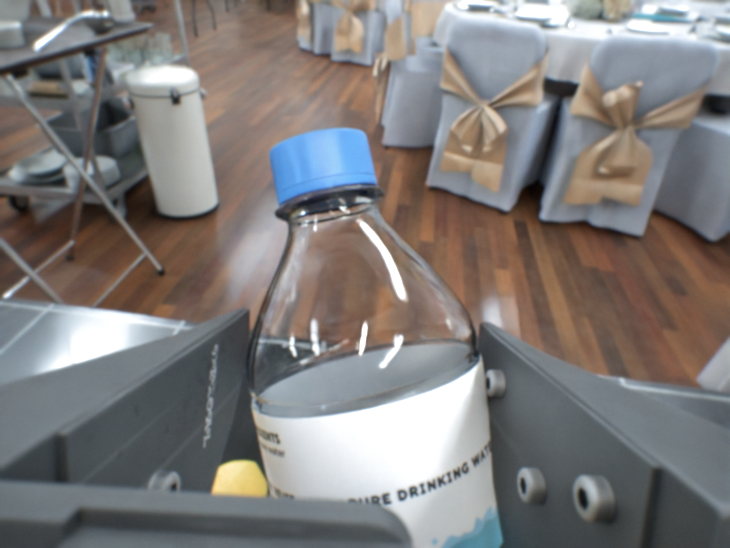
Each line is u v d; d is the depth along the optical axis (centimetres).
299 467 9.7
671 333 154.0
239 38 560.5
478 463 10.1
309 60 475.3
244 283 165.8
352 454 9.2
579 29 209.8
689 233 211.1
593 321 157.3
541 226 210.0
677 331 155.0
